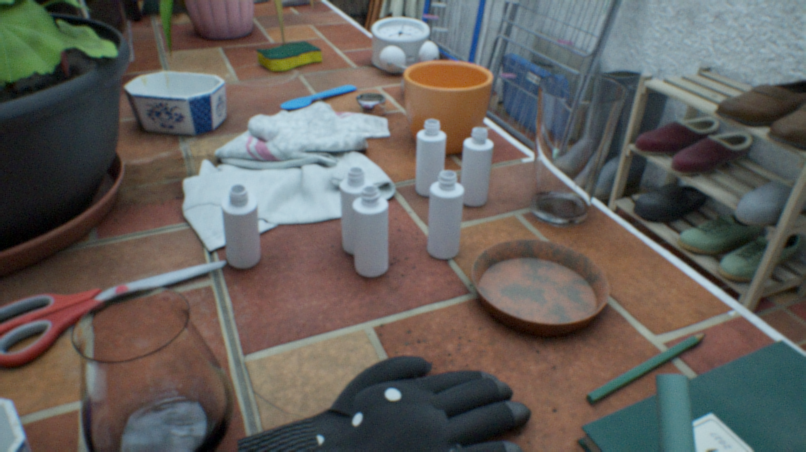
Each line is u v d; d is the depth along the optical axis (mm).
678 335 506
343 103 949
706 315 527
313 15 1441
